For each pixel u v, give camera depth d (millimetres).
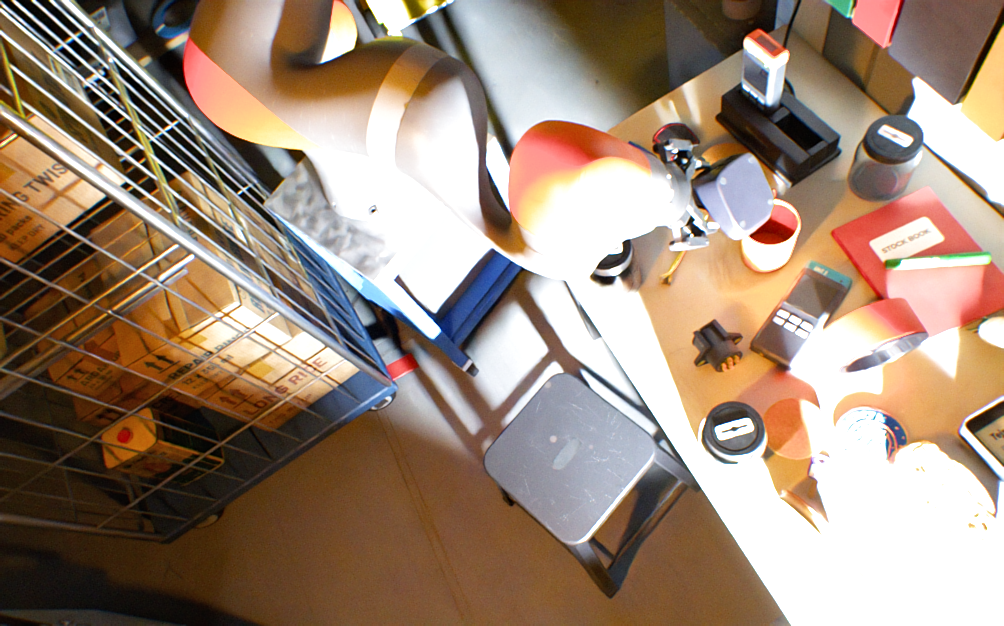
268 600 1850
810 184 1091
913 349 906
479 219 729
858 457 918
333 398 1839
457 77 686
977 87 514
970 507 842
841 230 1035
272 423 1819
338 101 694
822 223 1062
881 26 572
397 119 680
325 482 1936
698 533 1626
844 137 1106
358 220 1436
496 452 1335
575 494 1264
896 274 988
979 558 845
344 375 1827
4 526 2179
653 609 1590
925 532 872
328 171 1334
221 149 1770
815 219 1067
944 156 1044
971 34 492
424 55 690
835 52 1147
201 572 1934
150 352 1401
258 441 1853
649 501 1683
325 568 1841
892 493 898
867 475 914
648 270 1110
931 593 845
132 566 2001
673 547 1629
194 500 1837
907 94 1043
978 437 891
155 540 1797
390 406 1971
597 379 1836
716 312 1054
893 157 950
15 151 1112
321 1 734
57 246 2607
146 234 1525
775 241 1064
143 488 1895
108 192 955
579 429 1308
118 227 1560
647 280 1104
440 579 1748
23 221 1206
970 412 909
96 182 935
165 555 1985
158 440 1631
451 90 679
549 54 2310
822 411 959
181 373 1503
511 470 1313
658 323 1072
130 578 1988
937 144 1044
